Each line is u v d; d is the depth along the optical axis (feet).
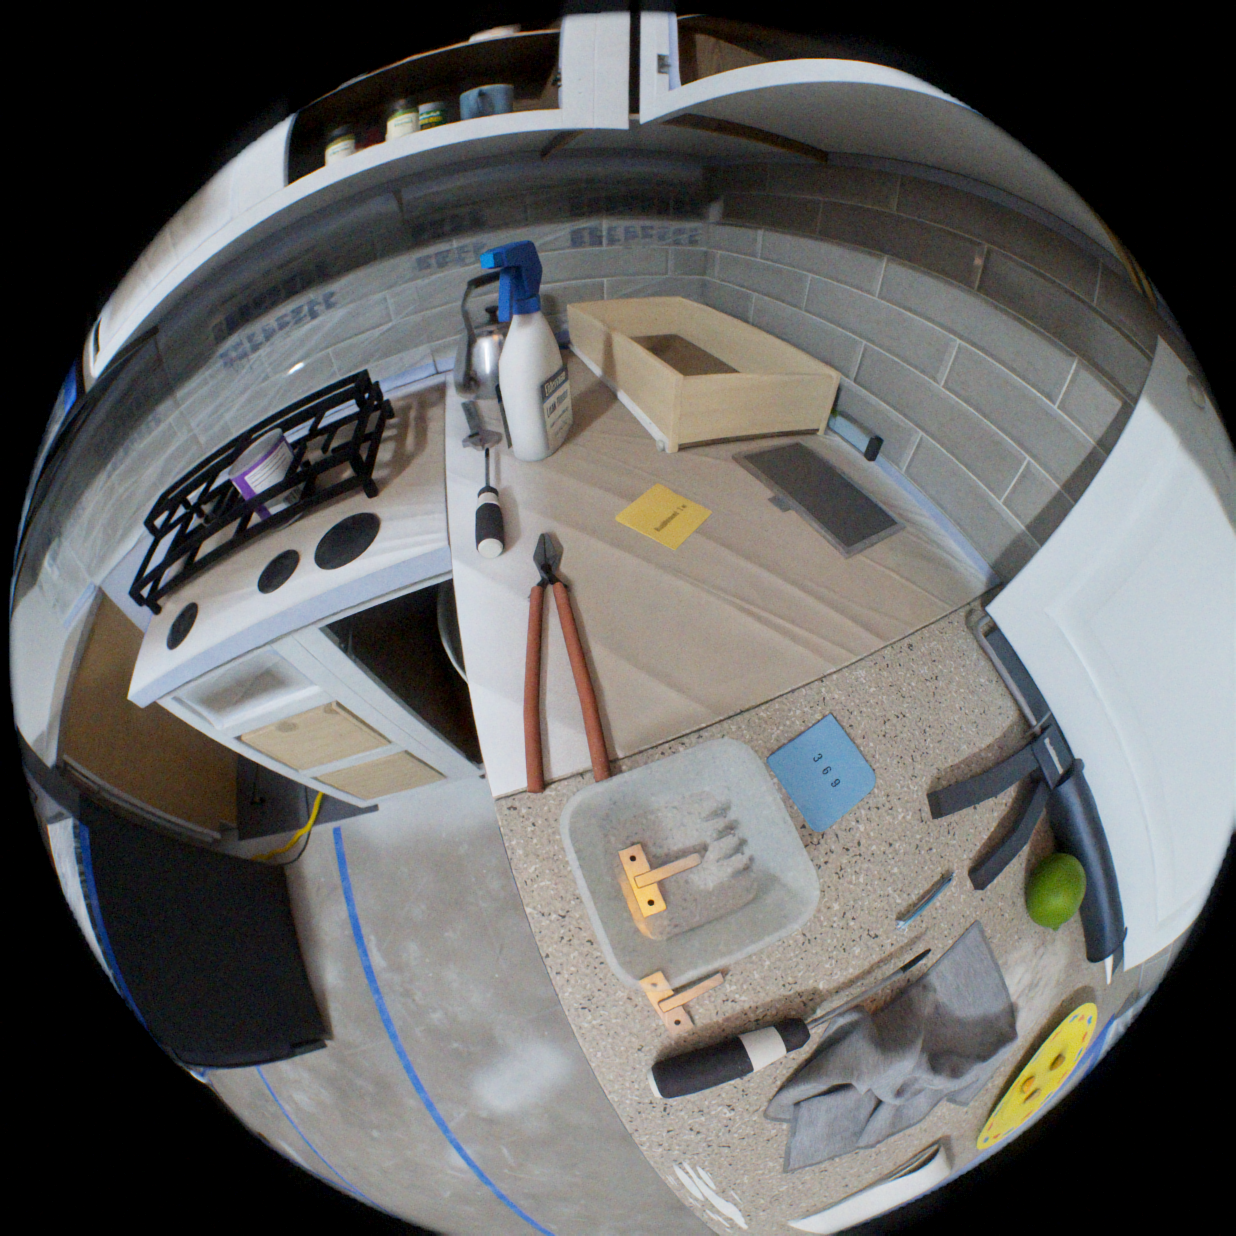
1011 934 0.581
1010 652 1.036
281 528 1.411
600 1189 1.171
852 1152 0.279
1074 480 0.792
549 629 1.116
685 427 1.506
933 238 0.774
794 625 1.127
